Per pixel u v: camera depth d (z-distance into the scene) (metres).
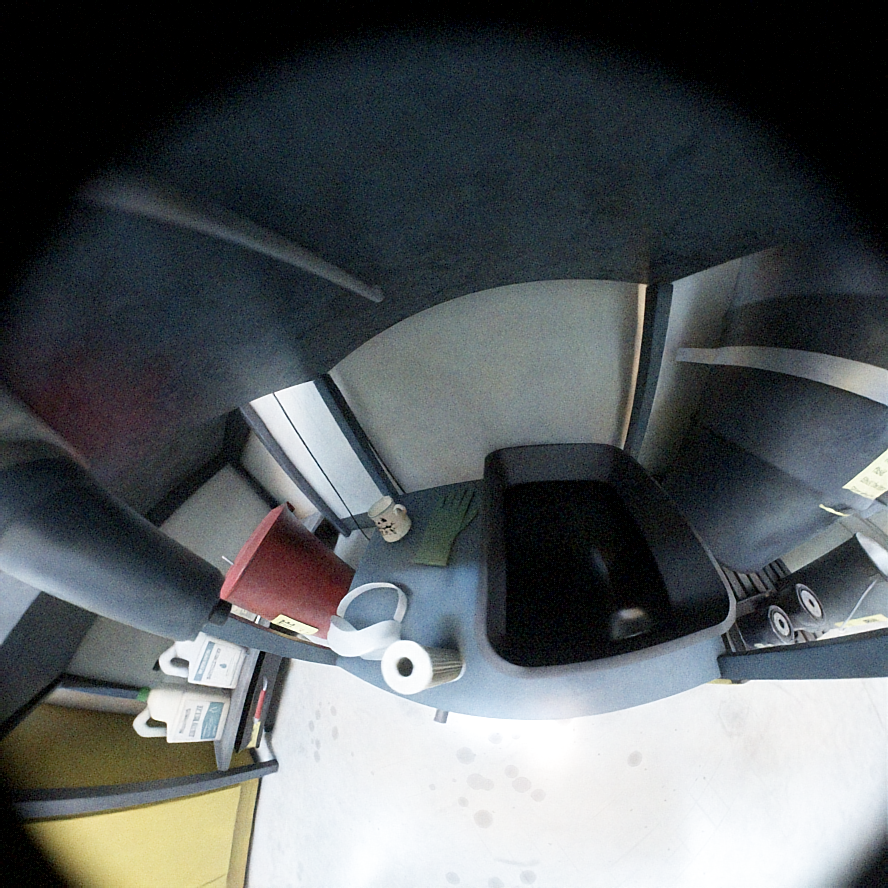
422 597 0.304
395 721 0.271
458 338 0.219
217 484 0.351
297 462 0.493
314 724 0.254
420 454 0.483
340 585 0.395
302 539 0.309
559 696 0.146
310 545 0.332
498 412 0.359
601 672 0.144
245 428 0.284
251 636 0.115
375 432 0.422
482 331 0.202
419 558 0.351
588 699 0.129
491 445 0.439
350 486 0.601
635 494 0.241
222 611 0.053
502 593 0.237
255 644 0.117
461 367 0.275
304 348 0.103
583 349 0.184
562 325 0.157
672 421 0.211
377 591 0.338
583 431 0.345
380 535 0.452
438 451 0.472
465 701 0.176
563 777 0.115
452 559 0.338
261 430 0.317
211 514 0.335
